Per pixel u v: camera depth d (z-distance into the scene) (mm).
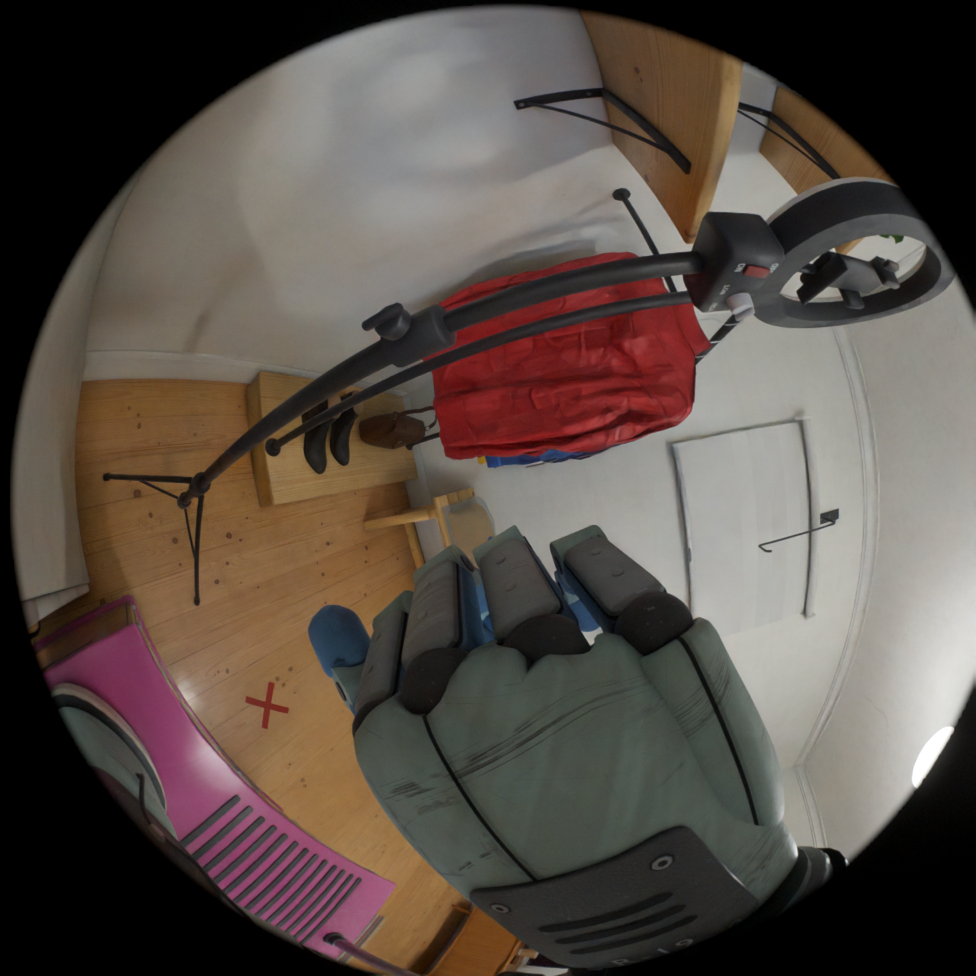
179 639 457
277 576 873
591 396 647
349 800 733
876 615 811
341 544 1202
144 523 428
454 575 69
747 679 1305
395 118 173
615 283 178
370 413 1334
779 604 1194
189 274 262
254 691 636
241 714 551
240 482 789
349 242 451
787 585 1172
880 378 660
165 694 141
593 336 661
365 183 304
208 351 546
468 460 1608
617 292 603
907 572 583
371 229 437
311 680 868
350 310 720
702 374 1207
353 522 1295
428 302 815
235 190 160
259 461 821
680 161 160
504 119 219
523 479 1538
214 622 594
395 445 1338
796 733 1178
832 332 883
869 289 98
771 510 1167
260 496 843
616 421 640
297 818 483
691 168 159
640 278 171
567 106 187
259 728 585
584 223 546
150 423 453
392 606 76
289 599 896
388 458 1420
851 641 1004
